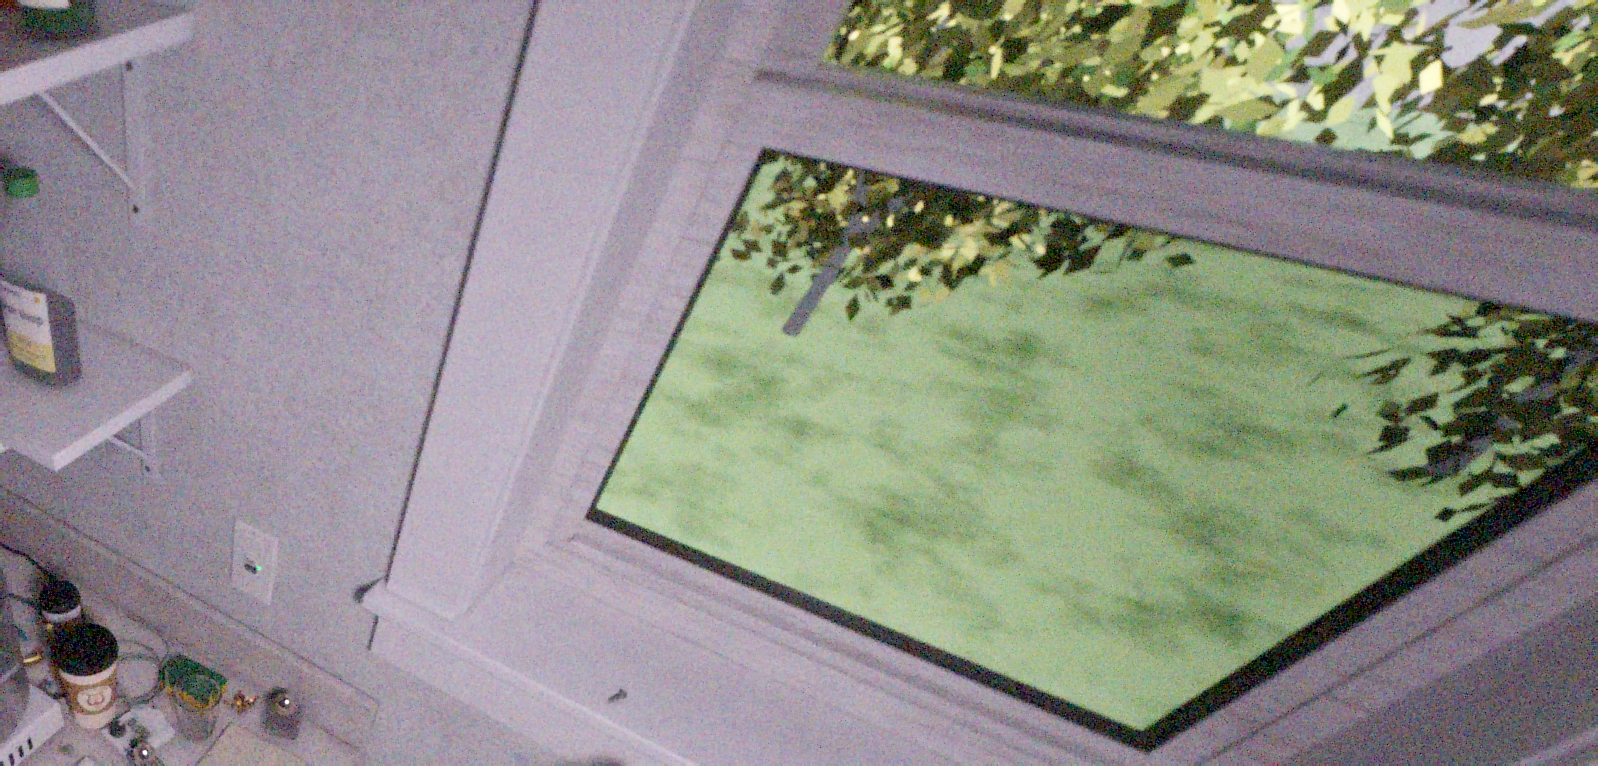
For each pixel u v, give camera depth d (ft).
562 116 1.882
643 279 2.382
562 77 1.838
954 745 2.630
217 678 4.053
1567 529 1.646
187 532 3.852
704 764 2.660
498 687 3.119
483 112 2.030
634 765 2.930
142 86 2.580
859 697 2.731
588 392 2.679
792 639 2.713
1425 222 1.537
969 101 1.880
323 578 3.447
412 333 2.511
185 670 4.088
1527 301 1.520
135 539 4.165
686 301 2.370
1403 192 1.548
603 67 1.781
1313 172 1.611
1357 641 1.929
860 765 2.650
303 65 2.233
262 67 2.306
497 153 2.065
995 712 2.499
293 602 3.671
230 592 3.927
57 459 2.852
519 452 2.528
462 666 3.172
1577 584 1.664
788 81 1.980
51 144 2.952
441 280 2.354
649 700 2.824
